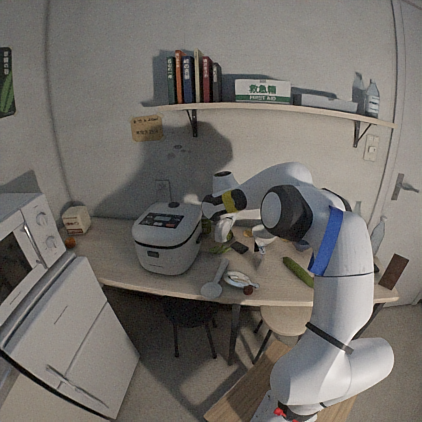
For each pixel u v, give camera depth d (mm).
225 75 763
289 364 287
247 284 737
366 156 809
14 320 415
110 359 792
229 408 476
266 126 845
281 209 365
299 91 745
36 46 660
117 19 658
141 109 883
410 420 472
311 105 639
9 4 350
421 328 1006
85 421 508
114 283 784
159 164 1009
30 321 431
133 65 779
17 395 282
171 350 1186
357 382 237
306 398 243
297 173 447
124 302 1517
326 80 695
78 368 575
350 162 846
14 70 595
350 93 697
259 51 689
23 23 502
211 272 825
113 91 850
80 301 650
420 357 813
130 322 1360
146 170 1035
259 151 905
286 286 741
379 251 1046
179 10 628
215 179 810
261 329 1305
